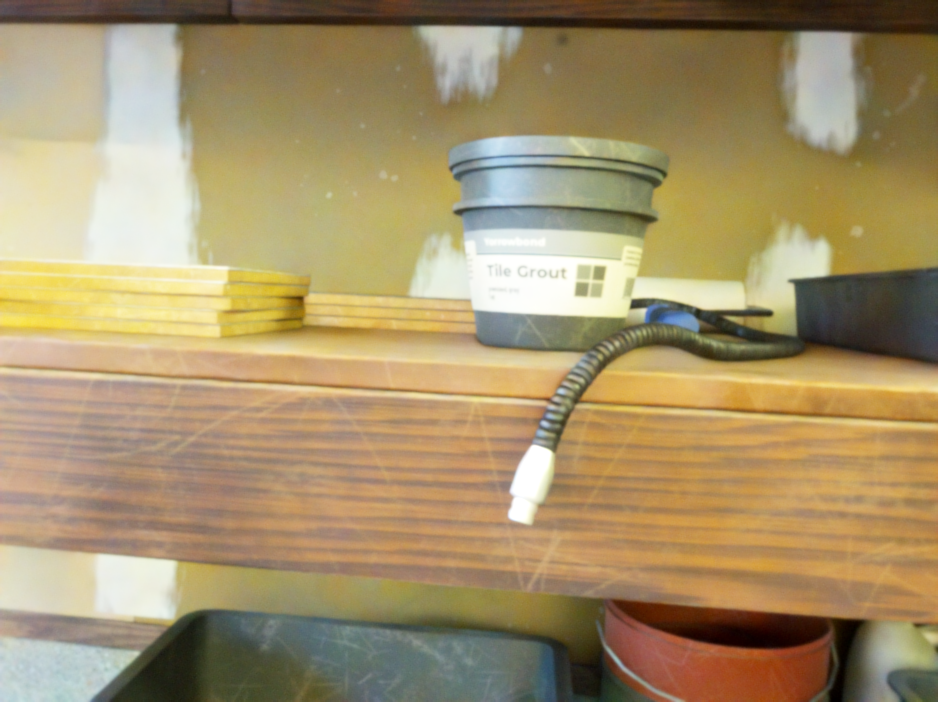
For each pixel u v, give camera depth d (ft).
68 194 3.371
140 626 3.455
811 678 2.393
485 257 1.527
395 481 1.198
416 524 1.198
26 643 3.517
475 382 1.195
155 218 3.331
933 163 2.990
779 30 2.991
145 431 1.236
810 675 2.387
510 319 1.512
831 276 2.197
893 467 1.118
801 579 1.142
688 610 3.051
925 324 1.697
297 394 1.206
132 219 3.342
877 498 1.123
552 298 1.474
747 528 1.146
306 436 1.208
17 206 3.400
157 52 3.285
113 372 1.259
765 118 3.046
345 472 1.205
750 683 2.326
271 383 1.236
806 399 1.144
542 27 3.115
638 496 1.160
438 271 3.217
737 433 1.139
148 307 1.464
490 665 2.655
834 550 1.134
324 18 3.106
